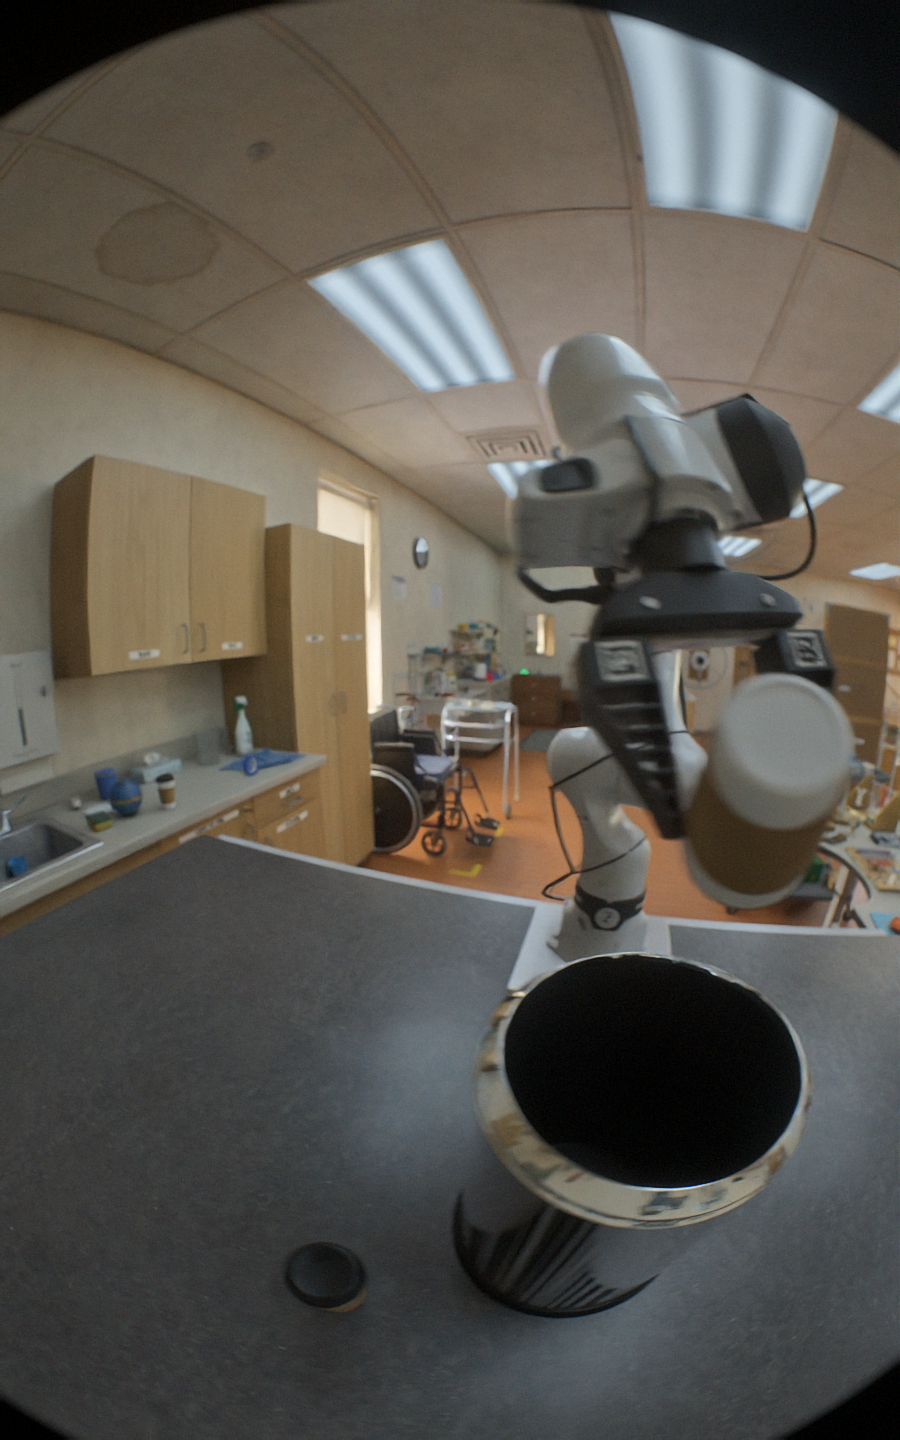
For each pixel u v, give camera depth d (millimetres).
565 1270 167
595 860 668
